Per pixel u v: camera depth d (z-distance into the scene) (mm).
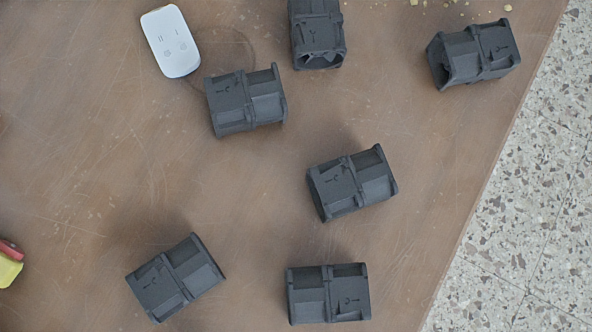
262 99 429
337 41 445
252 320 433
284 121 455
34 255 434
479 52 444
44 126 455
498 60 448
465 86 480
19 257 421
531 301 1303
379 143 466
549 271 1319
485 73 451
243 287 438
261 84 429
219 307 434
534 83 1411
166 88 466
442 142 469
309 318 405
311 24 441
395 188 419
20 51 466
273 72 436
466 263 1313
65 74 464
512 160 1368
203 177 453
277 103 431
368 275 445
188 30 465
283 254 444
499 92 481
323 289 401
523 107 1397
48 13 474
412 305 442
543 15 497
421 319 440
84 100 461
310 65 474
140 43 473
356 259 446
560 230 1340
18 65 464
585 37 1443
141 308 431
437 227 455
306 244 447
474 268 1311
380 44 484
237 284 438
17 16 472
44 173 447
